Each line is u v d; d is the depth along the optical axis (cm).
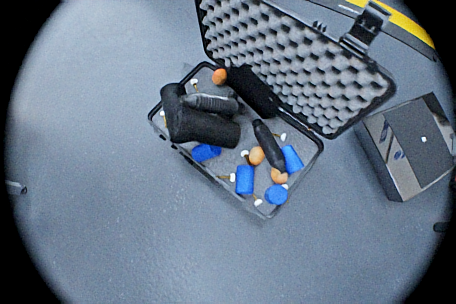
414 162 58.4
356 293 59.7
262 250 64.5
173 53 85.9
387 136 61.1
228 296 60.8
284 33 40.2
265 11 37.2
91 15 95.6
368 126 62.1
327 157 72.3
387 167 58.5
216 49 63.1
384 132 61.5
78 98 81.3
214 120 46.1
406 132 61.2
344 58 35.3
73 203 69.4
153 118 63.6
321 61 38.8
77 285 61.4
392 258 62.1
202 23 53.9
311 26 33.1
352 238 64.6
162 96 53.6
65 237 66.0
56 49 90.2
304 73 46.0
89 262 63.8
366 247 63.6
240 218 67.3
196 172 71.8
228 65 63.1
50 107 80.7
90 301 60.0
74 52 88.7
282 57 45.8
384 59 83.9
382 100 35.4
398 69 82.5
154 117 63.7
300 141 60.6
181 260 64.0
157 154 73.8
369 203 67.5
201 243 65.4
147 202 69.2
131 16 93.5
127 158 73.6
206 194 69.6
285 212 67.5
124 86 82.1
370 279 60.7
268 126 62.1
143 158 73.5
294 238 65.2
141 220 67.6
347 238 64.7
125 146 74.9
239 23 45.9
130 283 62.1
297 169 53.5
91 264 63.6
